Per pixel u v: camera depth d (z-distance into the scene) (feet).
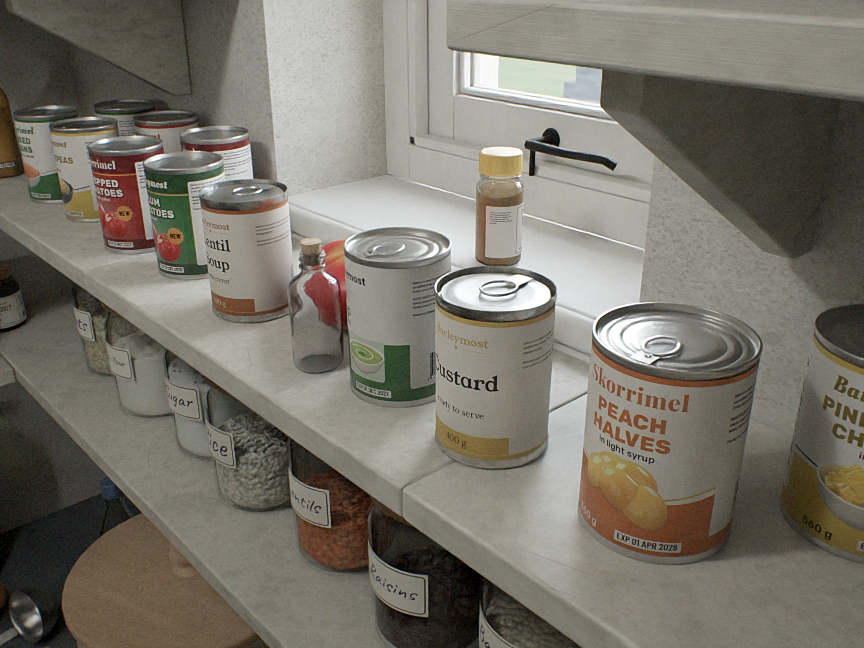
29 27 4.262
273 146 3.157
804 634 1.320
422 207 3.100
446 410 1.735
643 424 1.375
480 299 1.671
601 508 1.496
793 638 1.313
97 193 2.898
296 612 2.506
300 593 2.578
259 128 3.197
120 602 3.403
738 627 1.334
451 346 1.662
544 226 2.887
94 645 3.203
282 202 2.342
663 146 1.277
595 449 1.477
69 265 2.896
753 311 1.850
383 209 3.080
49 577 4.620
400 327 1.882
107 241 2.957
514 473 1.723
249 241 2.309
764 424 1.896
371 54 3.312
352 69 3.274
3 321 4.283
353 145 3.389
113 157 2.802
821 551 1.498
